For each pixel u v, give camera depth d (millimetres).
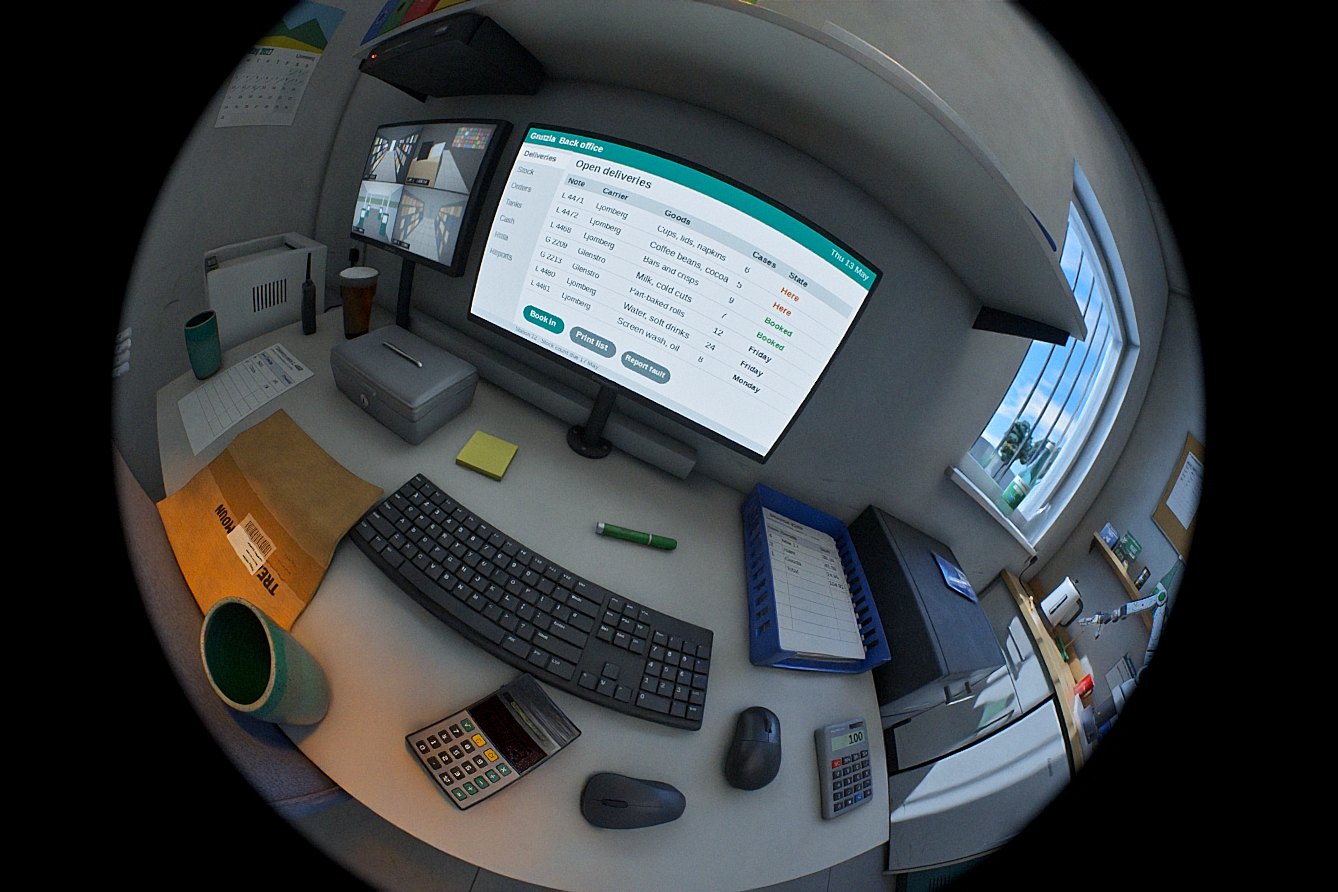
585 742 179
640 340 412
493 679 197
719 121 358
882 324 455
